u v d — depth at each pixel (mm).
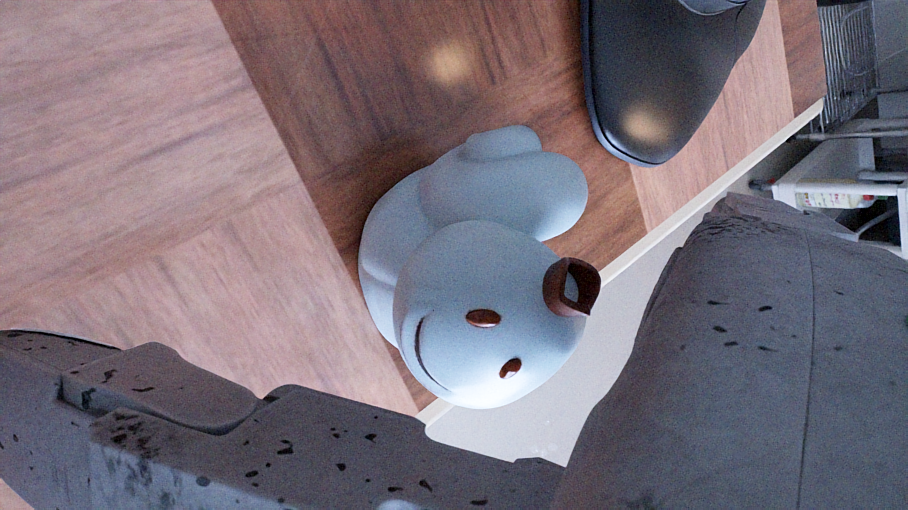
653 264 1504
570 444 1416
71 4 123
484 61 182
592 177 216
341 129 159
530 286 115
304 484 64
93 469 66
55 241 127
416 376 125
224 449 67
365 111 163
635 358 65
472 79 181
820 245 82
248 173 147
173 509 64
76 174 127
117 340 136
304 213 157
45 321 127
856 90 1899
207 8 137
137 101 132
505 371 118
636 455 52
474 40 179
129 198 133
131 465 64
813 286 68
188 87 137
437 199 140
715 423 52
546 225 138
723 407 53
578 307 111
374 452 71
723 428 52
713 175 258
